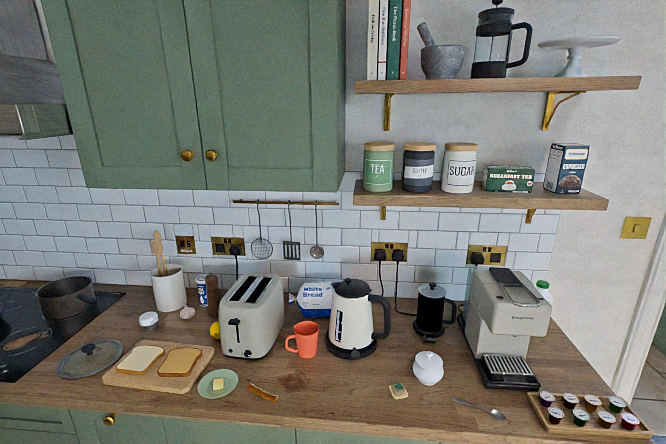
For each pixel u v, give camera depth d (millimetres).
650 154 1224
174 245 1536
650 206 1280
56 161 1464
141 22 950
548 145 1249
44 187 1511
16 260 1652
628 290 1391
